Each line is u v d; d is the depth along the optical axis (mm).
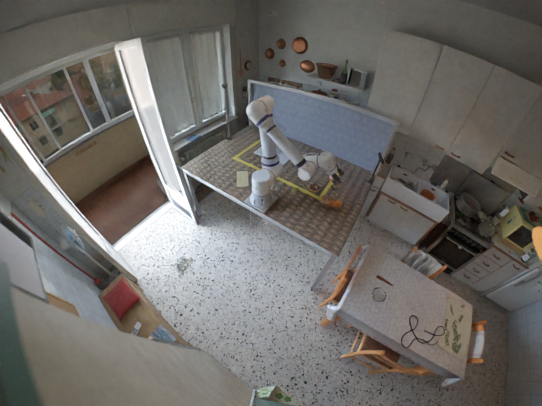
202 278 2294
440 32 1196
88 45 1029
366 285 1466
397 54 1415
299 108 2270
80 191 2960
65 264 1436
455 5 961
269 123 1316
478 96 1150
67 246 1470
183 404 474
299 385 1555
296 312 2047
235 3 1809
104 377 309
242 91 2792
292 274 2343
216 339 1850
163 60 1712
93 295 1555
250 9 2010
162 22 1365
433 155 2009
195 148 2726
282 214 1787
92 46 1061
